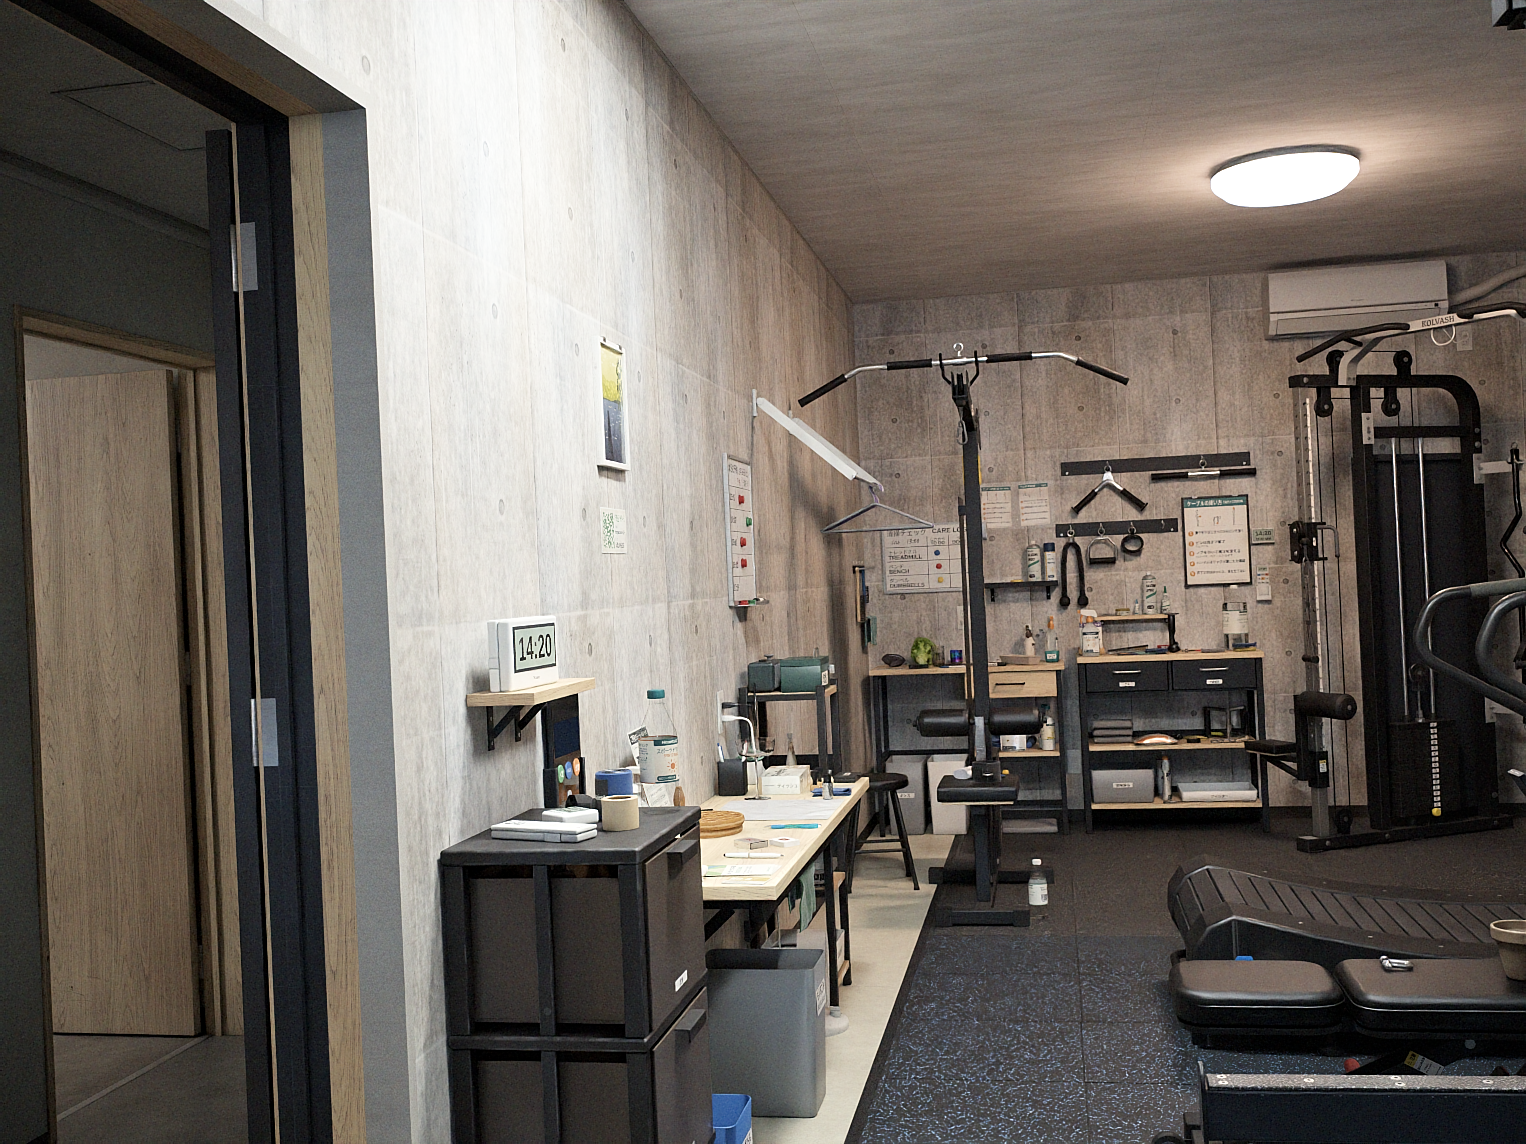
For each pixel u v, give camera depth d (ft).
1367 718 21.720
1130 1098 11.795
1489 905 14.147
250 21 6.075
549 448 9.560
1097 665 23.280
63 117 10.891
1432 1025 9.106
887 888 20.033
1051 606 24.686
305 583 7.163
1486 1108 6.401
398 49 7.551
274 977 7.201
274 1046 7.203
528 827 7.739
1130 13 12.455
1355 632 23.773
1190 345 24.247
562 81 10.173
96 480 14.764
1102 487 24.379
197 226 14.186
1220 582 24.127
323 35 6.755
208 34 6.082
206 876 14.668
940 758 24.774
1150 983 14.973
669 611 12.347
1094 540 24.418
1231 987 9.490
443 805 7.672
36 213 11.961
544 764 9.197
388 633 7.082
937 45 13.007
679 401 13.014
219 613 14.633
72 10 5.768
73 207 12.424
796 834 11.330
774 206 18.187
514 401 8.969
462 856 7.538
